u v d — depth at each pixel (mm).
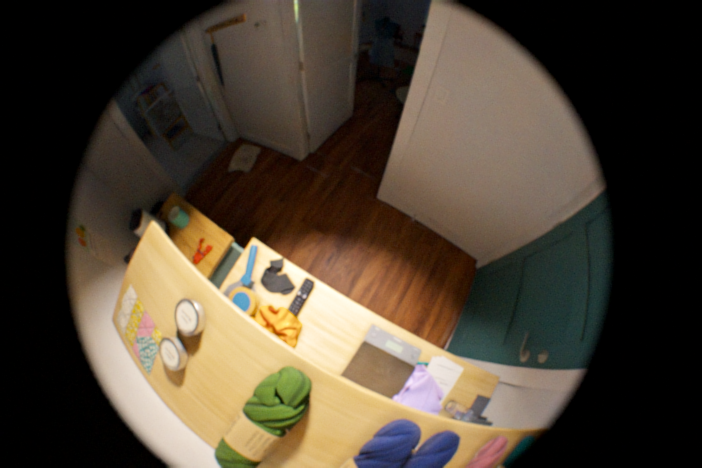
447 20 329
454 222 1594
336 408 245
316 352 694
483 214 1301
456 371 665
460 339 1372
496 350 891
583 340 281
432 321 1589
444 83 696
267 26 668
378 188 1962
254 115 1701
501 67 400
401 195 1728
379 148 2137
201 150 2148
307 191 1932
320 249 1760
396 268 1725
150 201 1477
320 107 1667
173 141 2272
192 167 2056
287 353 270
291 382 213
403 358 664
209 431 208
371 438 226
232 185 1953
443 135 997
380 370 640
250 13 533
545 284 735
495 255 1451
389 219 1862
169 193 1695
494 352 898
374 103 2447
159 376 231
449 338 1540
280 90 1269
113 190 934
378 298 1646
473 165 1033
